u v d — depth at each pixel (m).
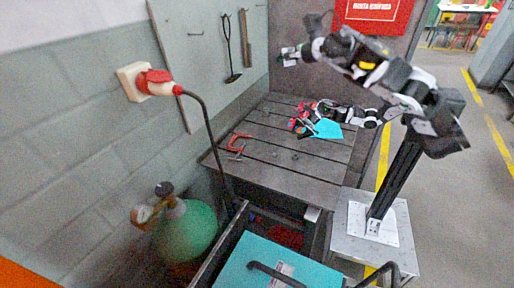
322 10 1.209
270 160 1.049
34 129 0.514
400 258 1.047
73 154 0.601
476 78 3.416
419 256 1.504
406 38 1.122
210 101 1.028
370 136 1.544
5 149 0.479
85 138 0.617
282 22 1.339
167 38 0.733
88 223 0.689
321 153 1.074
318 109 1.044
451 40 4.894
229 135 1.214
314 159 1.043
